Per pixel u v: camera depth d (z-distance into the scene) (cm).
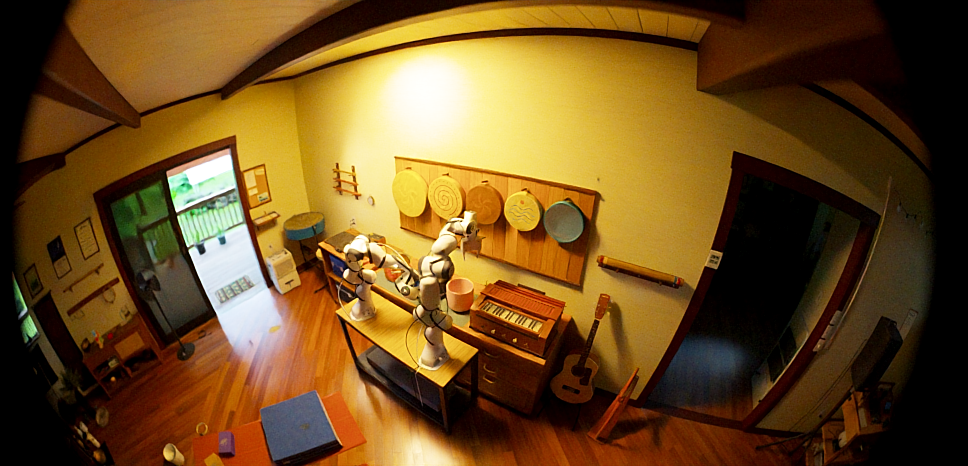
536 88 171.8
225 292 335.5
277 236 360.3
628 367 204.0
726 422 165.9
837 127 65.9
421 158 243.5
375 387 239.7
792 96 83.0
